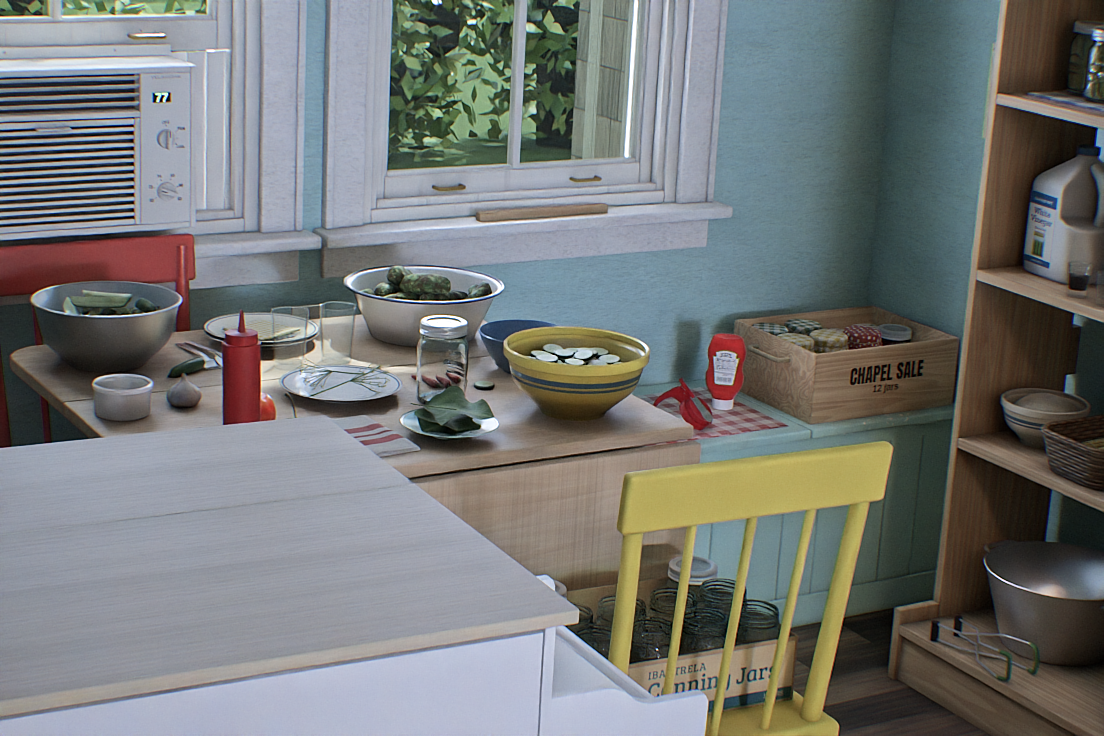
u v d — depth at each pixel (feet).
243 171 12.921
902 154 15.235
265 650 6.473
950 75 14.709
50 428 12.157
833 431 14.187
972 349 13.399
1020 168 13.187
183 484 7.881
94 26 12.284
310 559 7.219
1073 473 12.757
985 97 14.427
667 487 8.739
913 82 15.052
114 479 7.894
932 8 14.799
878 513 14.754
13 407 12.540
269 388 10.993
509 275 14.076
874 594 14.912
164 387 10.914
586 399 10.549
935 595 13.895
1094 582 13.760
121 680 6.213
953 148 14.758
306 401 10.809
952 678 13.378
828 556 14.620
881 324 15.363
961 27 14.562
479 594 6.997
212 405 10.659
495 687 6.846
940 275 15.012
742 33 14.512
